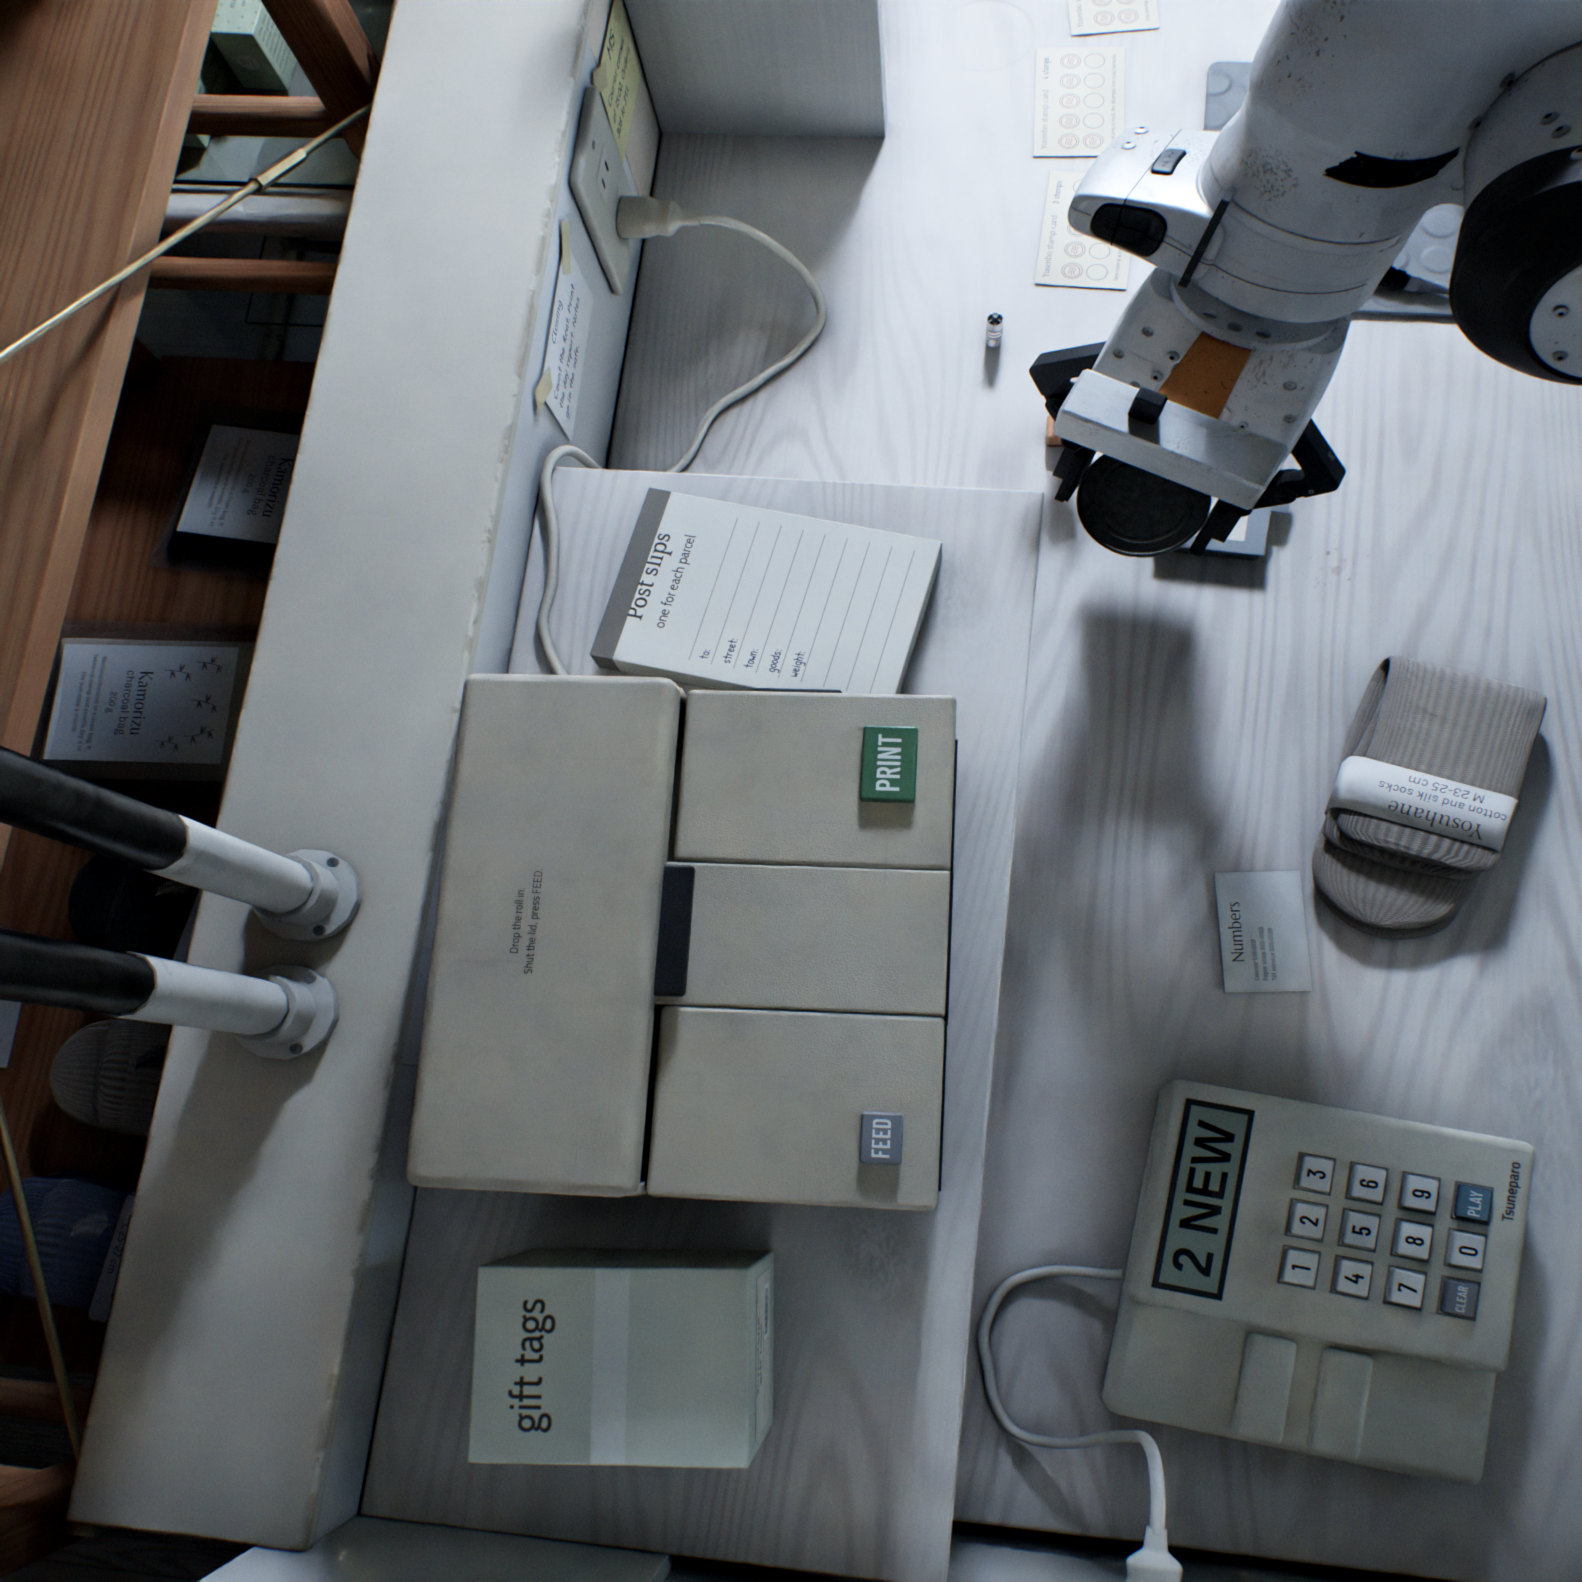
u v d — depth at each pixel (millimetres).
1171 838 892
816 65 958
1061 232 994
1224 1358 792
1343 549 927
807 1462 709
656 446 982
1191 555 934
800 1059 628
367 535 774
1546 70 561
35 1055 1170
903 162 1019
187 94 701
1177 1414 788
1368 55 551
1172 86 1016
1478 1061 847
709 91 993
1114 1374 797
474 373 792
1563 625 904
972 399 972
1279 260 632
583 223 883
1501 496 927
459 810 644
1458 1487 796
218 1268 690
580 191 852
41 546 636
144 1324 686
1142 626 925
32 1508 691
